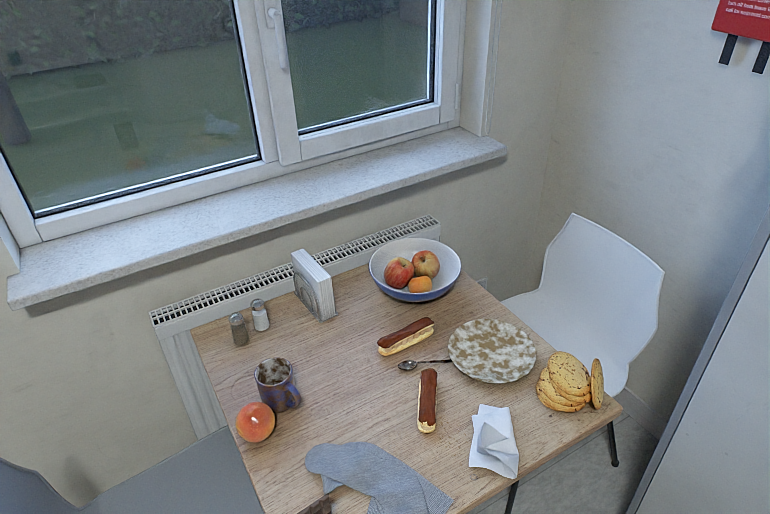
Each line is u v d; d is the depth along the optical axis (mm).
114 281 1314
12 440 1393
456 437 1056
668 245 1594
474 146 1642
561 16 1615
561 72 1735
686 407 1151
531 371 1186
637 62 1492
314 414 1110
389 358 1230
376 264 1421
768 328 934
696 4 1306
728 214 1405
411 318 1335
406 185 1508
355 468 990
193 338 1303
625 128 1594
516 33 1560
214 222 1334
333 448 1040
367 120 1577
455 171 1717
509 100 1681
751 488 1070
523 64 1635
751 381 995
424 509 928
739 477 1086
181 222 1339
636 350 1469
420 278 1354
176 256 1254
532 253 2161
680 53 1379
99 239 1288
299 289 1405
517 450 1018
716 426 1095
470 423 1081
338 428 1081
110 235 1300
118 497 1263
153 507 1254
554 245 1678
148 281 1361
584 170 1784
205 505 1258
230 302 1401
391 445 1046
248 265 1493
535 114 1772
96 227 1332
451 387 1157
